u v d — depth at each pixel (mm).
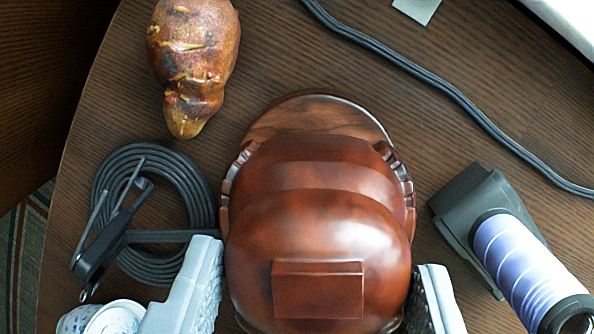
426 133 293
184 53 209
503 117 298
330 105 253
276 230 145
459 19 276
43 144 339
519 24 283
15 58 232
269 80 268
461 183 291
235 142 275
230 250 148
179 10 205
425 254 317
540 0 221
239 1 251
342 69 274
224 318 307
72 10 303
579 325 146
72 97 379
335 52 270
